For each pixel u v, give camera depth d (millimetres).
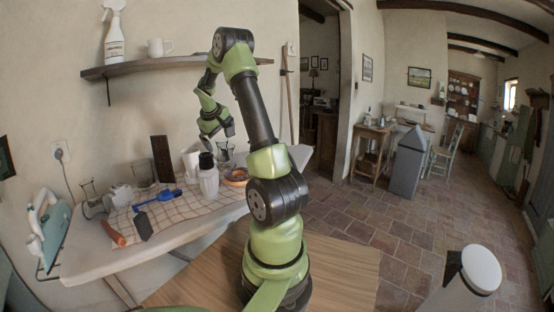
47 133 343
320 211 1811
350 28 1634
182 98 729
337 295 343
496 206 1081
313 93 3881
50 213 265
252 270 283
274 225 244
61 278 166
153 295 324
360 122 2165
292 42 1088
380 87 2738
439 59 1922
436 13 1650
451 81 3152
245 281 296
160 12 551
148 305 293
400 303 743
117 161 586
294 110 1247
